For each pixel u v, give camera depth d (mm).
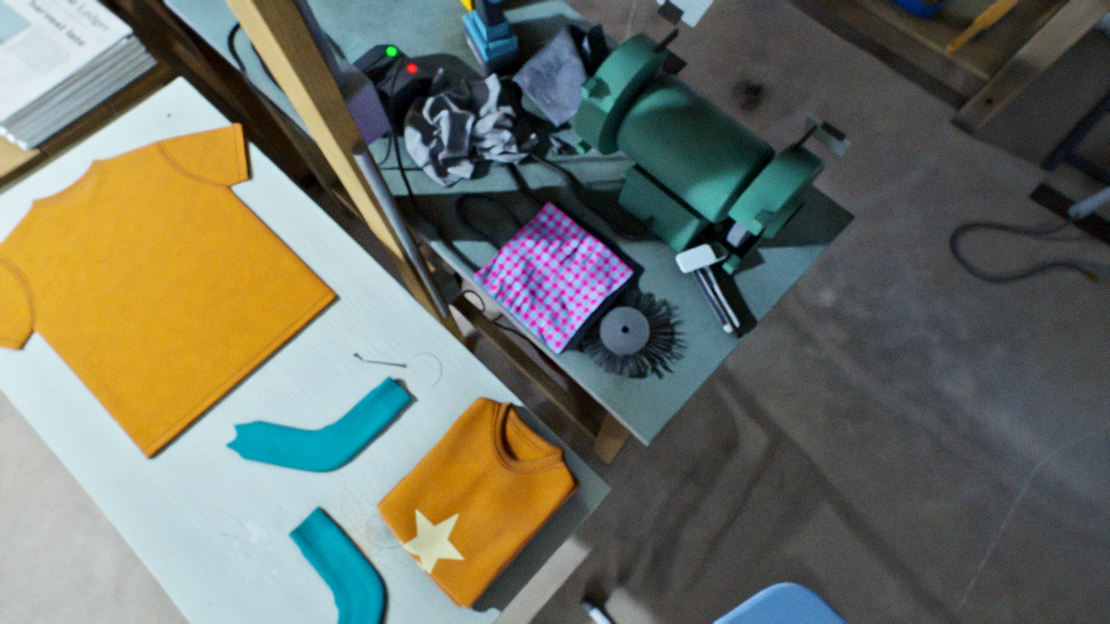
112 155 1217
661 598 1681
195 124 1238
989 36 2007
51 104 1222
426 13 1243
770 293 1040
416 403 1051
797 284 1965
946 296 1945
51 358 1088
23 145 1232
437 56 1210
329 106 763
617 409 982
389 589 959
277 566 973
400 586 960
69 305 1114
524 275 1049
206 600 960
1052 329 1906
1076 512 1741
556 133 1149
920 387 1854
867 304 1940
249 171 1202
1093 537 1721
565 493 962
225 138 1221
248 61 1211
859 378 1865
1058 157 2070
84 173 1201
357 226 2057
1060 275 1960
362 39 1225
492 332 1716
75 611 1702
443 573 930
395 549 977
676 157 903
